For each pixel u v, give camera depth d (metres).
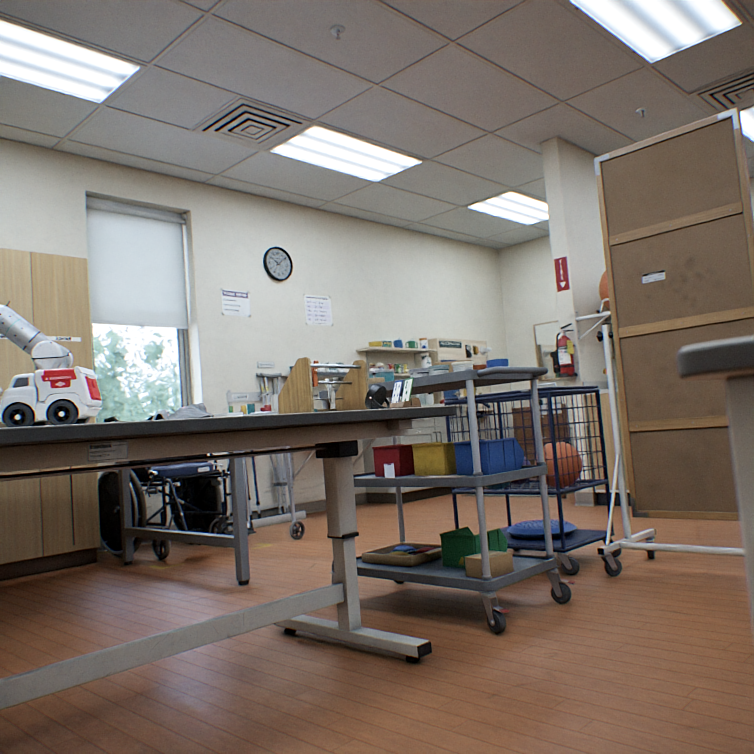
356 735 1.600
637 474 3.072
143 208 5.520
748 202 2.748
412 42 3.936
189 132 4.844
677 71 4.526
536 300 8.473
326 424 1.916
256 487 5.676
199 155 5.243
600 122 5.227
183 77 4.105
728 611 2.320
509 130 5.240
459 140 5.351
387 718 1.680
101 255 5.231
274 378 6.082
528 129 5.249
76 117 4.499
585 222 5.620
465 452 2.591
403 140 5.267
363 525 5.150
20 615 3.097
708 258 2.861
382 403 2.060
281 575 3.527
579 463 3.192
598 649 2.050
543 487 2.622
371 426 2.066
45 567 4.220
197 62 3.965
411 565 2.701
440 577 2.437
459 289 8.189
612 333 3.152
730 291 2.802
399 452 2.827
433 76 4.338
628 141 5.642
